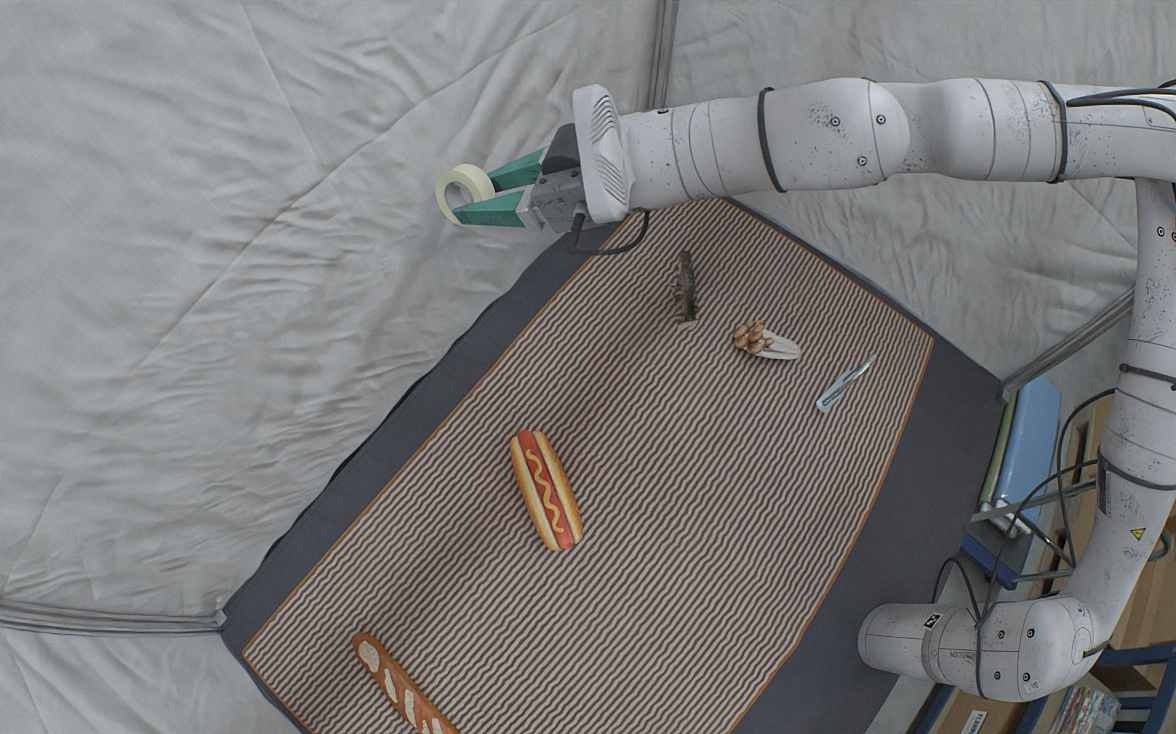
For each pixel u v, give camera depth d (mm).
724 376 654
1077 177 190
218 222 286
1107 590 192
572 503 548
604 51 554
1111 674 686
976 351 636
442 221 513
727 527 563
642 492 580
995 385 630
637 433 622
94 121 166
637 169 317
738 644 495
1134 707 394
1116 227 329
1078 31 239
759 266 736
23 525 197
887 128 225
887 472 582
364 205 403
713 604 519
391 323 535
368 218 416
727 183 305
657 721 456
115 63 160
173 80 199
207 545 431
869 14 418
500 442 620
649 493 582
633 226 773
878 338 675
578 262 744
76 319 212
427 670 487
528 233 683
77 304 209
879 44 437
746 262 739
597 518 574
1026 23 284
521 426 629
